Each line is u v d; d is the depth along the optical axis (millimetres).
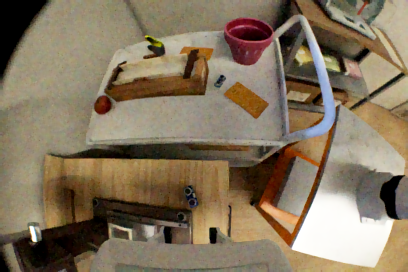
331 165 384
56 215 257
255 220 1162
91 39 296
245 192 1181
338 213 371
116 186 318
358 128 400
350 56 789
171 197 322
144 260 110
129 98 407
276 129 428
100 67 430
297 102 1110
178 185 325
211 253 140
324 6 350
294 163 888
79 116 388
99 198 304
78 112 378
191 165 330
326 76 277
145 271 100
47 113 216
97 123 411
